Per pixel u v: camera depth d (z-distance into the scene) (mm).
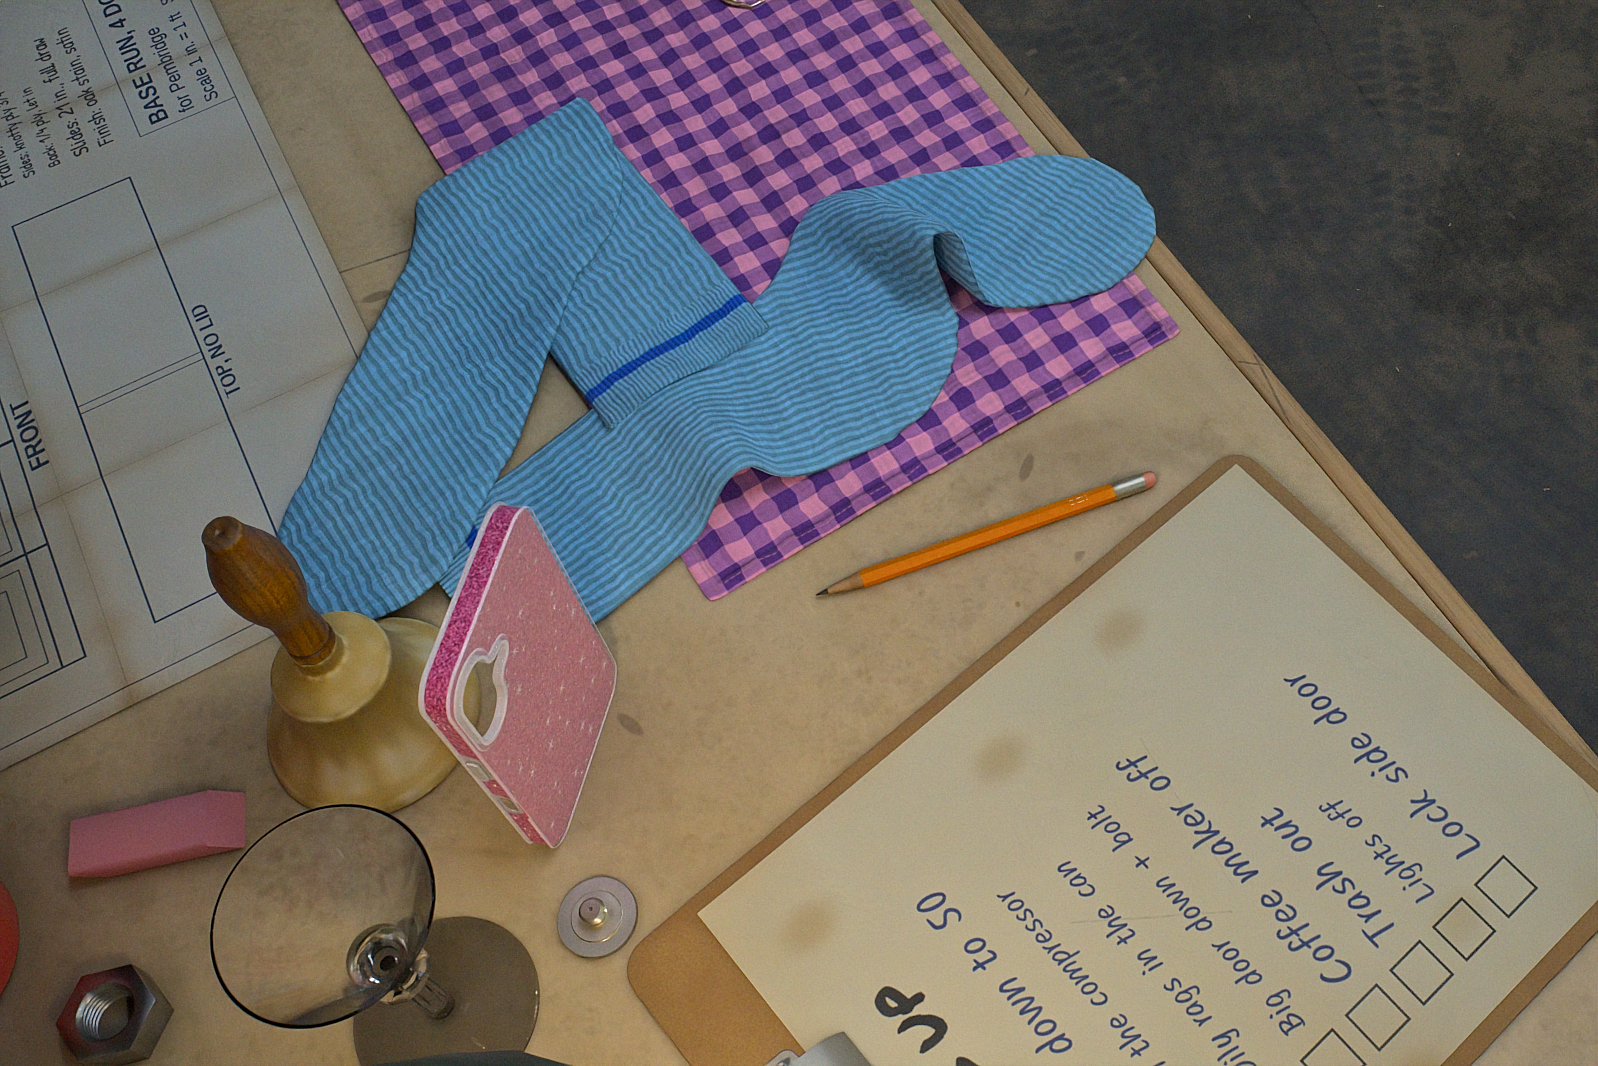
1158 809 690
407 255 842
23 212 859
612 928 671
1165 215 1772
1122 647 725
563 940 670
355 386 797
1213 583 739
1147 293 820
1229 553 746
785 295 816
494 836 695
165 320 825
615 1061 650
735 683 726
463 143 875
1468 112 1831
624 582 746
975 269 822
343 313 824
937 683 724
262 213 855
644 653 734
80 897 686
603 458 777
